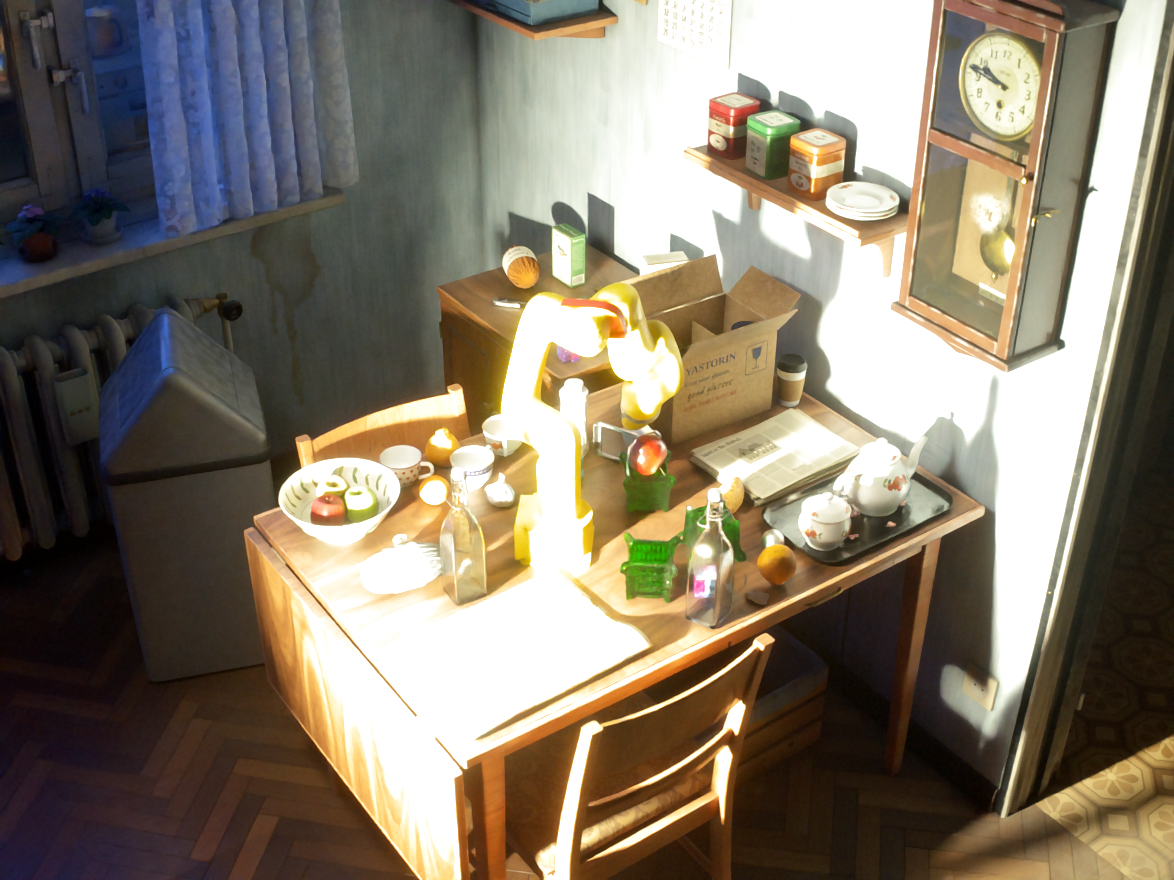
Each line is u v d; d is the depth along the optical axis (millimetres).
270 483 3322
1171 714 3437
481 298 3548
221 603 3447
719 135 3062
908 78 2728
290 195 3605
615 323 2571
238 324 3976
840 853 3092
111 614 3751
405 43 3882
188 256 3793
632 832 3145
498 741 2334
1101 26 2298
